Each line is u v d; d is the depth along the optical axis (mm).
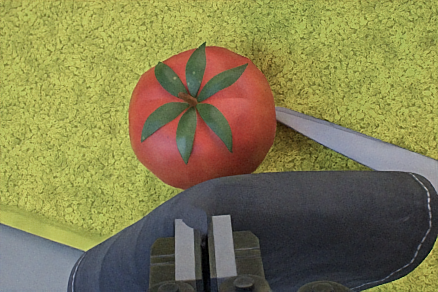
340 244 338
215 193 306
